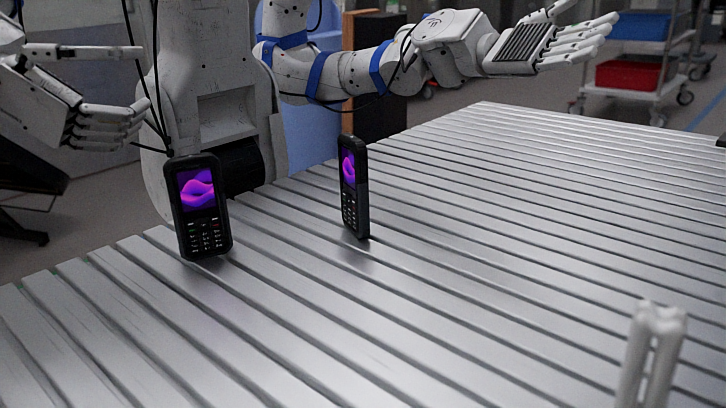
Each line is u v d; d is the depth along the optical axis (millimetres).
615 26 3637
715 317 500
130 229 2527
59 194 2478
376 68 874
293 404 420
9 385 451
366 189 632
